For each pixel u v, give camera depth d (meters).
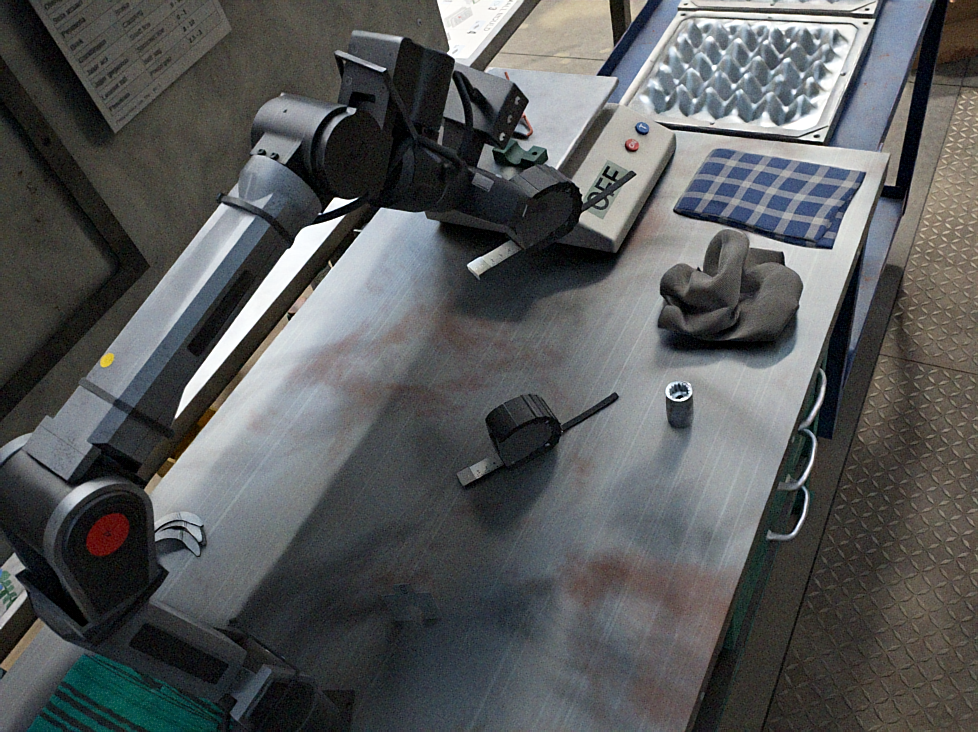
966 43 2.550
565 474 0.920
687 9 1.560
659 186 1.192
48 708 0.854
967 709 1.459
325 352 1.124
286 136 0.535
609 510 0.880
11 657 1.692
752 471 0.872
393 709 0.795
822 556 1.687
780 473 0.890
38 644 0.928
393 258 1.218
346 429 1.030
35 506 0.464
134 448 0.493
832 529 1.718
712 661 0.773
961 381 1.873
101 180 0.847
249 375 1.128
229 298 0.514
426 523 0.918
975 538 1.644
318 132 0.525
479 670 0.800
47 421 0.491
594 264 1.120
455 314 1.117
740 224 1.104
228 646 0.631
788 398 0.919
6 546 0.851
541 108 1.185
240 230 0.517
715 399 0.940
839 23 1.418
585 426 0.955
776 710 1.525
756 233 1.091
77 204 0.830
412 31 1.230
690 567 0.820
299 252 1.276
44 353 0.826
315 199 0.540
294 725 0.692
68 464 0.468
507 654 0.805
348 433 1.025
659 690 0.753
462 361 1.060
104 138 0.839
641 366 0.992
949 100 2.479
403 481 0.961
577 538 0.867
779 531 1.522
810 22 1.439
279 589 0.906
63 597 0.545
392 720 0.788
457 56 1.547
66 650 0.915
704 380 0.959
